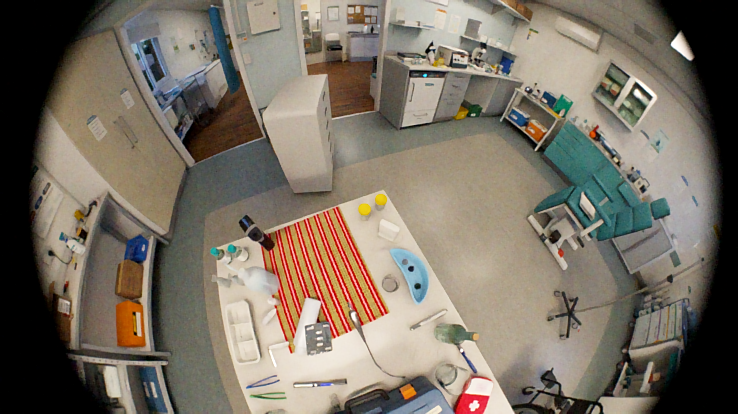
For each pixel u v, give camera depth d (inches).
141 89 30.71
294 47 59.92
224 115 105.12
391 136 92.48
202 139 87.47
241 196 64.27
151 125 40.17
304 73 71.35
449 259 55.73
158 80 55.48
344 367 15.41
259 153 79.81
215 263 47.36
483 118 119.83
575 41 50.09
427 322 18.62
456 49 73.55
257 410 10.23
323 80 52.94
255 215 59.94
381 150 84.97
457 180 77.11
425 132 97.67
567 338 35.53
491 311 45.42
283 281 20.51
